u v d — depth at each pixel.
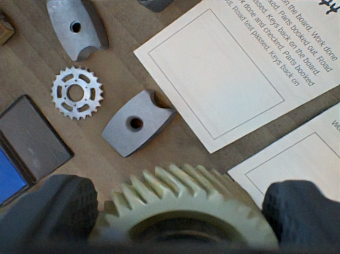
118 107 0.370
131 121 0.348
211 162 0.340
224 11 0.315
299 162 0.306
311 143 0.301
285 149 0.309
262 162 0.318
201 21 0.324
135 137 0.342
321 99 0.298
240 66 0.315
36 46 0.400
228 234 0.093
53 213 0.075
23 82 0.413
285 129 0.311
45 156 0.410
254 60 0.310
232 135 0.325
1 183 0.425
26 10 0.399
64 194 0.083
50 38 0.392
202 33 0.325
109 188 0.386
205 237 0.081
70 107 0.393
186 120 0.340
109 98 0.373
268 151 0.315
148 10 0.345
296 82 0.300
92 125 0.385
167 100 0.349
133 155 0.370
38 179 0.417
